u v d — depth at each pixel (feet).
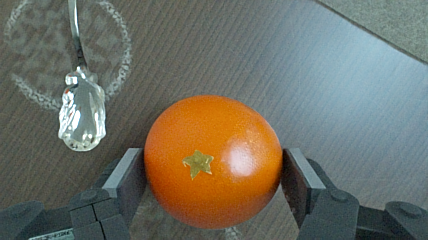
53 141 0.577
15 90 0.574
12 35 0.571
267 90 0.571
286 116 0.573
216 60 0.570
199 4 0.567
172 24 0.568
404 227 0.282
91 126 0.568
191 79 0.572
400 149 0.574
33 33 0.570
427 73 0.569
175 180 0.382
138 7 0.567
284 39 0.568
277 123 0.574
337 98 0.571
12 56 0.572
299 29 0.567
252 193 0.382
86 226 0.258
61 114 0.550
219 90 0.572
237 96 0.572
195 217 0.392
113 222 0.260
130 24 0.569
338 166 0.576
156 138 0.410
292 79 0.570
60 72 0.573
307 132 0.574
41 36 0.571
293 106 0.572
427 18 2.830
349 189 0.577
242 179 0.373
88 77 0.563
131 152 0.438
